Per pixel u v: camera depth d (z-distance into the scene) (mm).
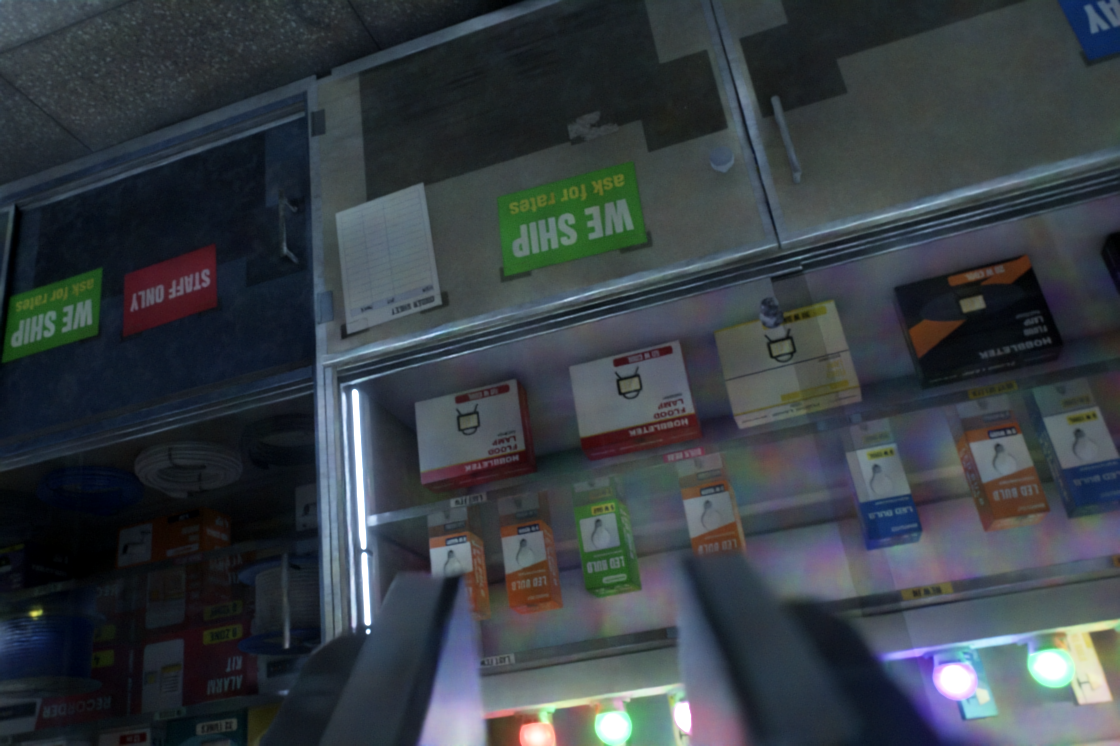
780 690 63
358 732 63
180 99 1723
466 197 1407
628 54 1405
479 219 1384
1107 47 1160
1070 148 1130
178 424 1460
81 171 1754
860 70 1264
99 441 1501
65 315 1657
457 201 1410
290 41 1626
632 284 1265
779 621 73
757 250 1219
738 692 63
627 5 1440
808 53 1301
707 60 1353
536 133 1408
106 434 1495
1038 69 1180
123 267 1654
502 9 1602
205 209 1639
